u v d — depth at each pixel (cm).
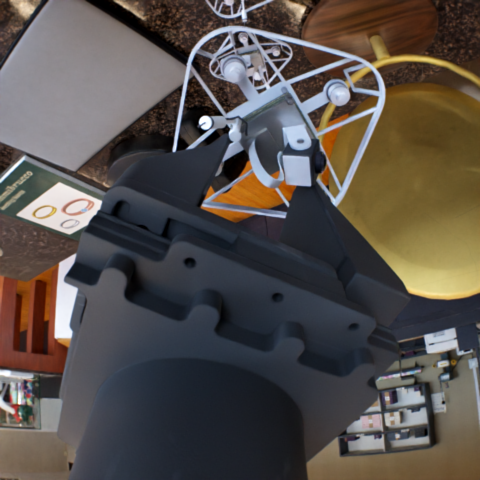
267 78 47.3
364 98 53.0
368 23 37.9
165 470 6.1
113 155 58.7
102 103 47.7
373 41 39.3
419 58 36.4
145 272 8.1
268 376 8.8
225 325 8.6
